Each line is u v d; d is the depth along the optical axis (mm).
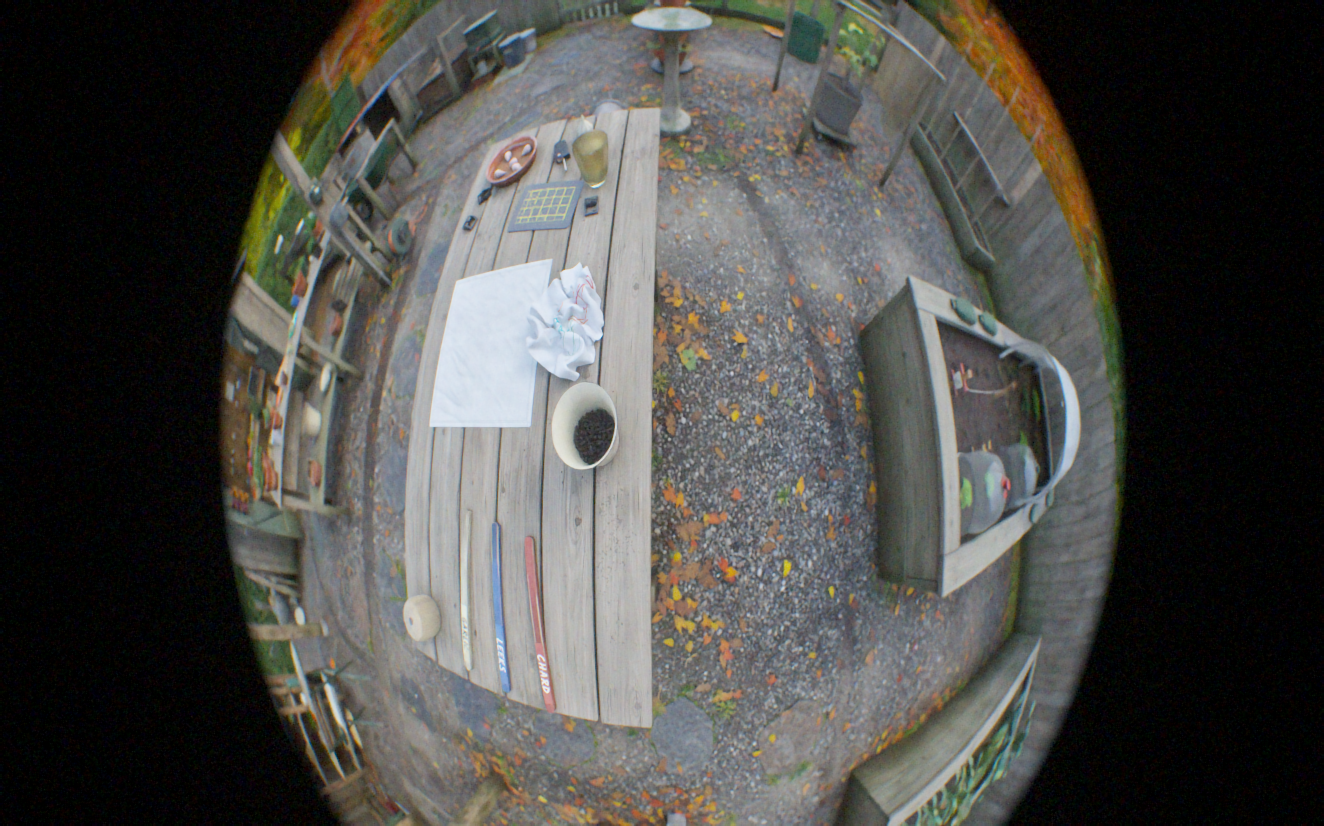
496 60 2035
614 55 2047
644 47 2079
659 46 1701
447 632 412
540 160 624
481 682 398
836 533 1248
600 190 592
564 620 432
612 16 2427
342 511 1101
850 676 1102
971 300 1569
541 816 903
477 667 403
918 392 970
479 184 620
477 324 529
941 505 793
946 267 1609
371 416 1328
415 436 484
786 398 1365
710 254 1509
